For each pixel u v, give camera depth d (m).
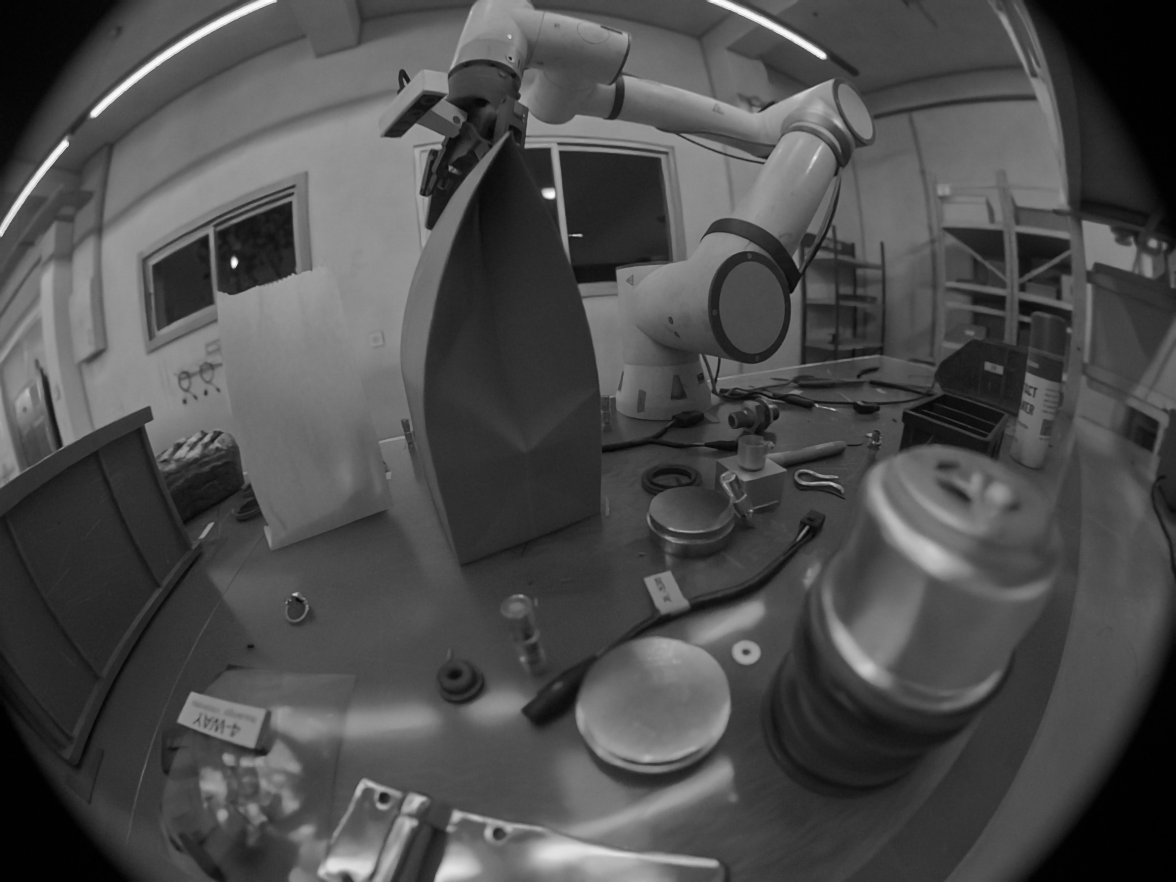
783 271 0.323
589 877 0.059
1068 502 0.126
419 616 0.196
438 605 0.205
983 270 1.614
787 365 2.608
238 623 0.167
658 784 0.096
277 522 0.263
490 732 0.125
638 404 0.498
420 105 0.197
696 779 0.095
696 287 0.324
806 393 0.550
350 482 0.290
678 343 0.407
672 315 0.373
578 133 1.849
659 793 0.092
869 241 2.774
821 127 0.296
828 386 0.573
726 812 0.078
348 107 1.336
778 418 0.452
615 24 1.543
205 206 1.185
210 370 1.560
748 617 0.172
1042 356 0.167
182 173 0.983
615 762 0.098
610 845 0.071
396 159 1.591
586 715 0.114
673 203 2.239
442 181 0.310
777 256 0.313
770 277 0.316
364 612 0.196
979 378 0.399
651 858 0.064
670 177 2.161
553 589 0.215
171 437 1.529
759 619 0.169
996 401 0.370
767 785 0.084
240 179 1.236
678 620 0.180
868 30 0.900
